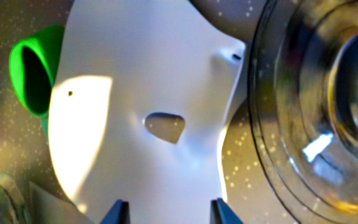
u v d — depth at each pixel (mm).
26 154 313
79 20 220
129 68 231
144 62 229
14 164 327
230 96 176
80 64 227
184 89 209
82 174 221
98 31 226
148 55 228
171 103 213
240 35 201
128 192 221
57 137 222
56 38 231
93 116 227
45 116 237
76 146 223
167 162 217
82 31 223
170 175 214
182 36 216
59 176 220
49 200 297
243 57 173
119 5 222
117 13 224
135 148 227
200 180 194
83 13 219
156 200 216
